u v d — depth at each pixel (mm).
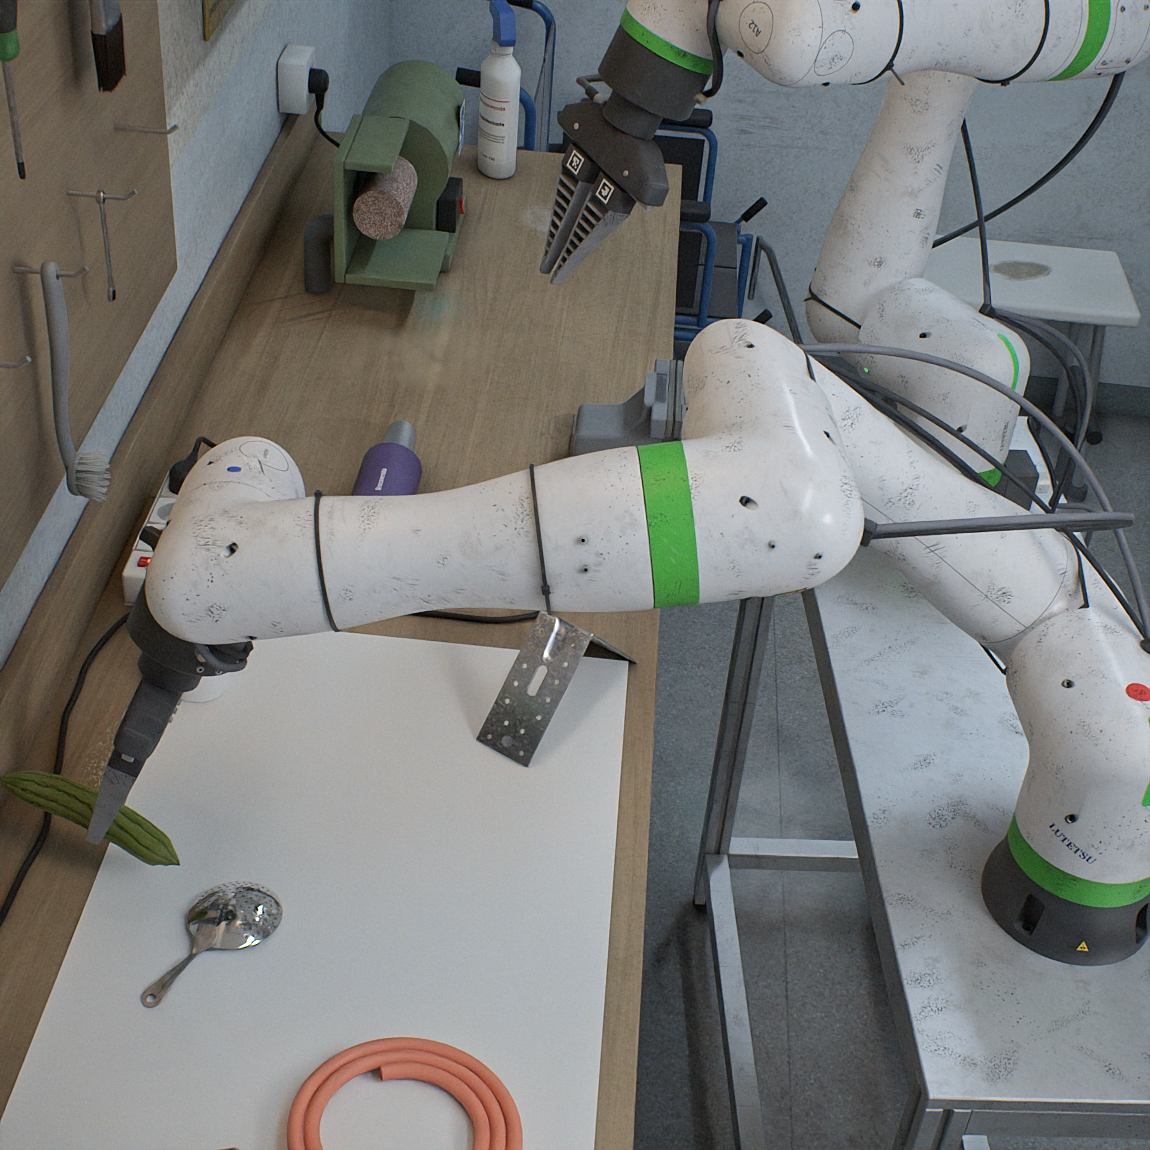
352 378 2310
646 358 2404
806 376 1365
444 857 1634
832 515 1251
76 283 1716
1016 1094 1416
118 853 1611
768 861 2722
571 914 1588
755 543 1249
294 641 1869
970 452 1959
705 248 3615
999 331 1920
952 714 1788
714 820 2661
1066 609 1540
